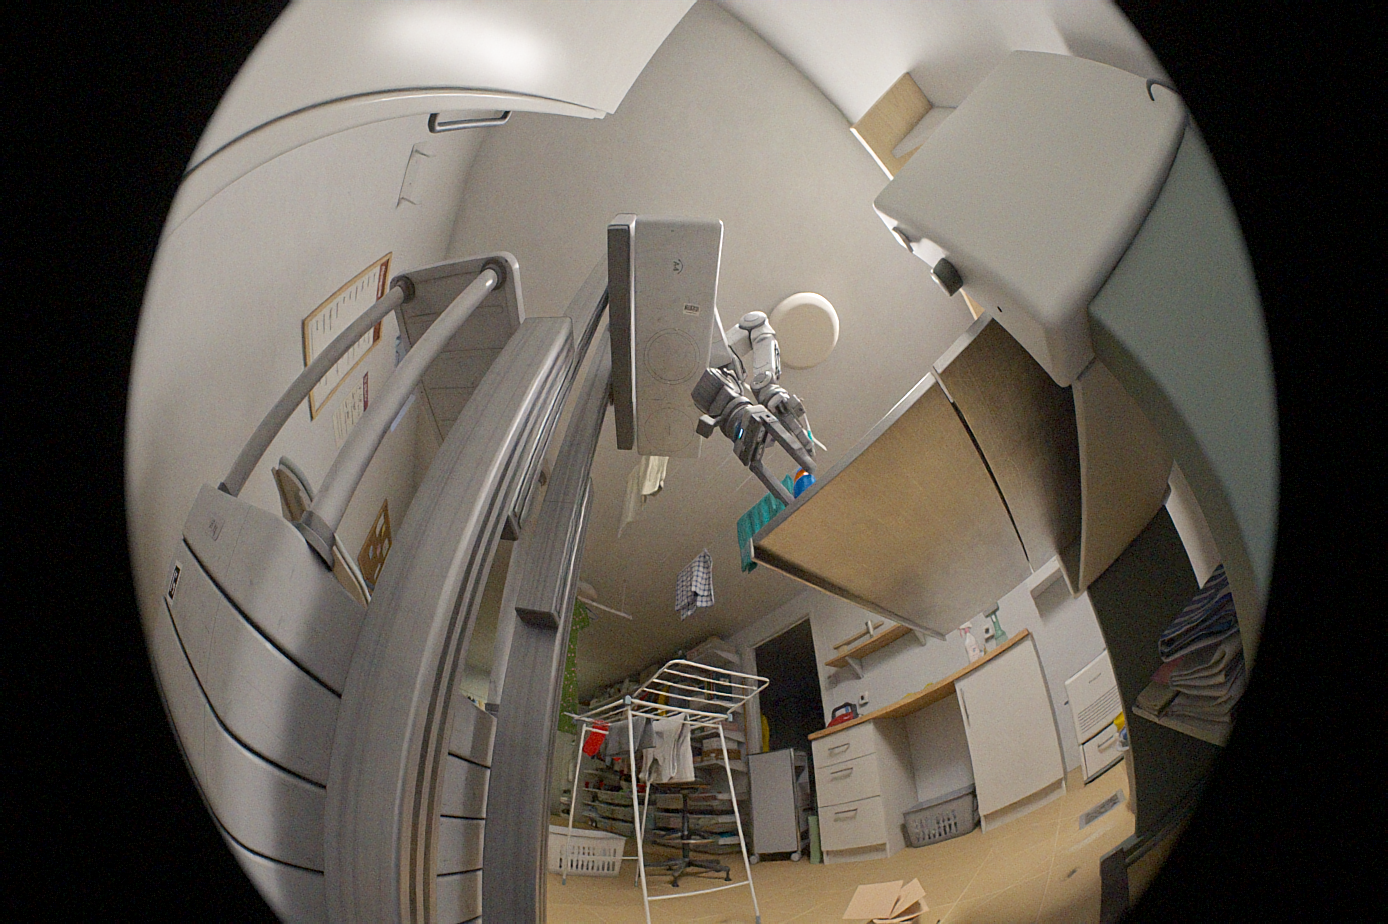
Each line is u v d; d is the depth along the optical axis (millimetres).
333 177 408
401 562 220
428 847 118
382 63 93
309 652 133
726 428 620
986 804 1004
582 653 4598
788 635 4246
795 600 3584
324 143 300
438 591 213
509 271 518
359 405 1143
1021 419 347
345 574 708
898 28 379
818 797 1855
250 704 57
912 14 305
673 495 2572
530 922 212
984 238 213
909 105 568
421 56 127
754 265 1591
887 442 370
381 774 118
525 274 1552
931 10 256
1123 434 207
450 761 297
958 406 339
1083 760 645
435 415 696
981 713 1307
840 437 2267
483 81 242
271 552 116
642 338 755
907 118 593
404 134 597
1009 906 256
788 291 1672
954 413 344
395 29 76
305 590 141
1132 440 212
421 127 654
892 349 1857
